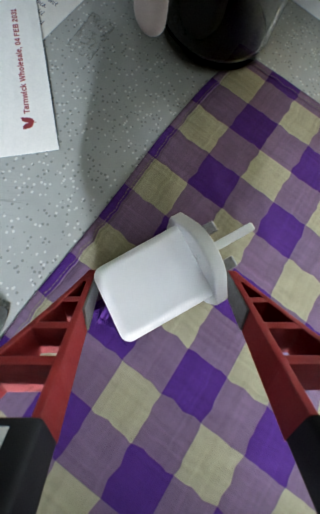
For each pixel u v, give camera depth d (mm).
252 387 124
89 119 146
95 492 107
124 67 156
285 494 116
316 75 174
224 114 156
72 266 126
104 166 141
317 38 182
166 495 110
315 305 137
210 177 146
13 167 134
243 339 128
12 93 142
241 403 122
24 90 143
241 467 116
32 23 153
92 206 135
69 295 98
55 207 132
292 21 183
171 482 111
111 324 119
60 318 95
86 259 127
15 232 127
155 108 153
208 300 115
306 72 174
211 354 125
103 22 161
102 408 114
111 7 165
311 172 155
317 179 154
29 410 110
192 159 147
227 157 150
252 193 147
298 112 164
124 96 152
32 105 141
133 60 158
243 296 98
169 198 140
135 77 156
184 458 114
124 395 116
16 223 128
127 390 117
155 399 117
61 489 106
